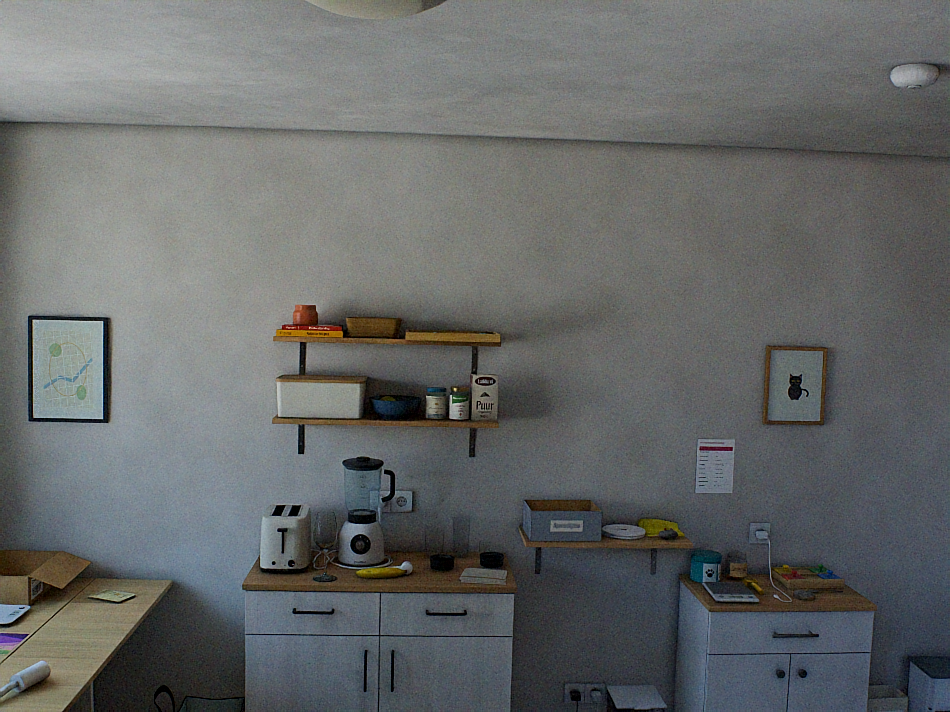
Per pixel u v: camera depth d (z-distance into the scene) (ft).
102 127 11.210
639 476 11.887
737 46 7.064
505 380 11.705
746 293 11.822
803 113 9.466
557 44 7.189
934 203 11.899
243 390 11.515
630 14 6.360
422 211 11.510
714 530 11.993
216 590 11.652
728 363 11.865
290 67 8.159
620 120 10.198
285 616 10.288
